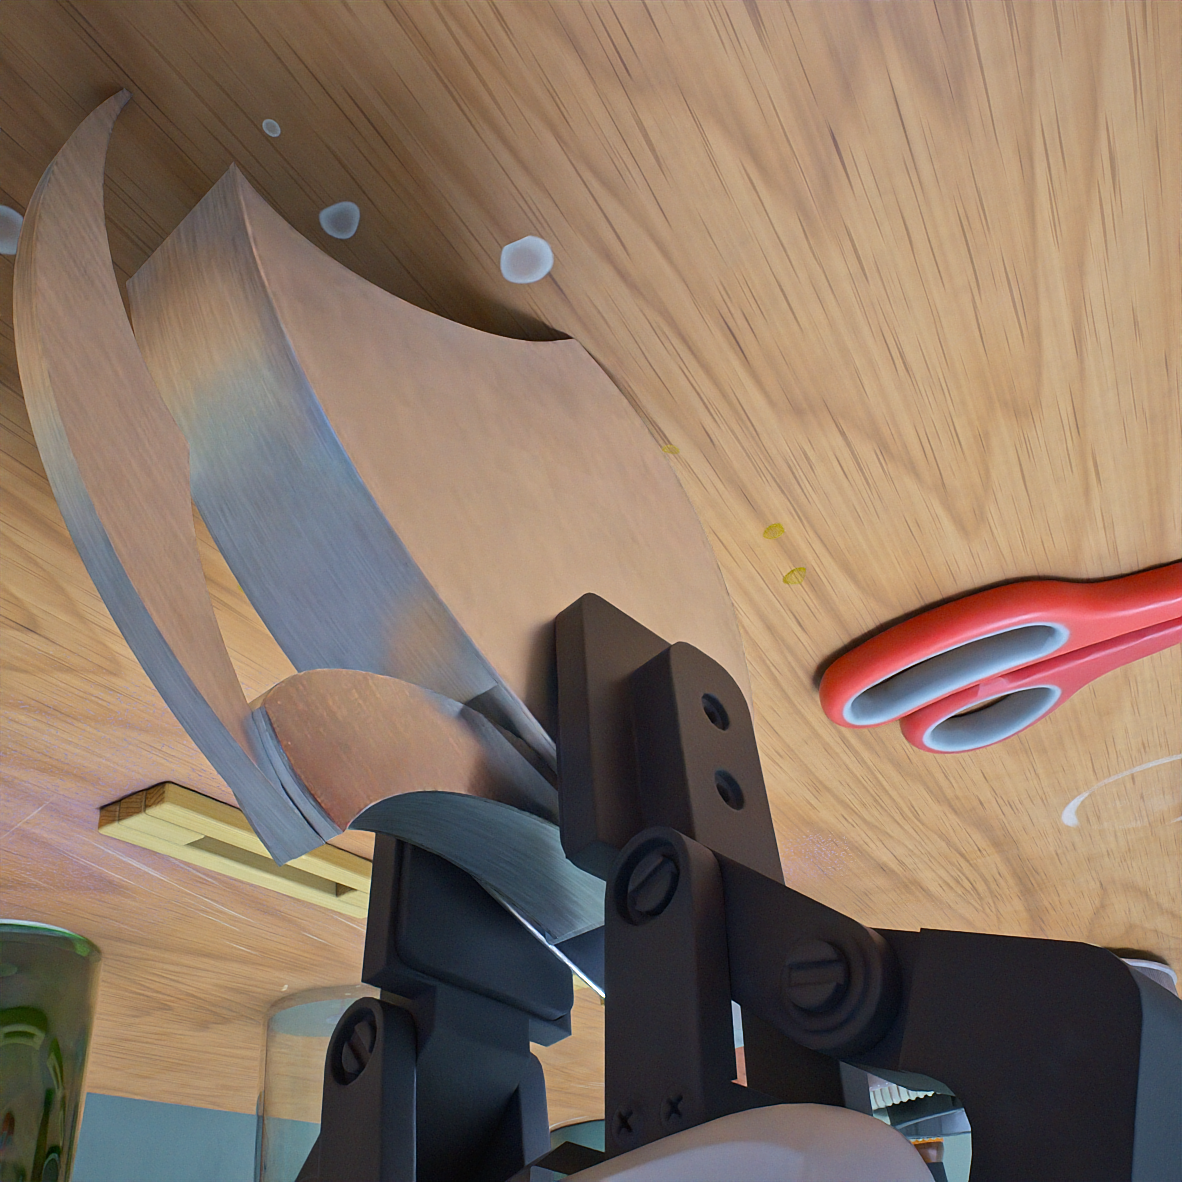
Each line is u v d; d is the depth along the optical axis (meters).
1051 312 0.200
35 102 0.146
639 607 0.166
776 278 0.186
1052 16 0.153
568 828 0.123
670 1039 0.101
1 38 0.139
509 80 0.151
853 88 0.158
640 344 0.195
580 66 0.151
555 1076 0.722
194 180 0.158
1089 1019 0.083
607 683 0.138
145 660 0.113
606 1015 0.108
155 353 0.145
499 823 0.135
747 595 0.267
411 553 0.130
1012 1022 0.087
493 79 0.151
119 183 0.157
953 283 0.191
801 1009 0.099
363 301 0.147
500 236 0.172
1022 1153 0.082
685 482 0.228
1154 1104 0.080
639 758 0.133
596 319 0.189
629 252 0.178
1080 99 0.164
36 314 0.118
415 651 0.135
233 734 0.112
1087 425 0.228
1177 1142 0.081
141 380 0.124
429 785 0.124
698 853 0.113
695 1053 0.098
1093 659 0.291
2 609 0.237
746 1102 0.099
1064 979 0.086
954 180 0.173
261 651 0.262
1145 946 0.612
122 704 0.275
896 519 0.248
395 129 0.155
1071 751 0.370
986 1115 0.085
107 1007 0.483
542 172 0.164
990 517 0.251
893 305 0.194
